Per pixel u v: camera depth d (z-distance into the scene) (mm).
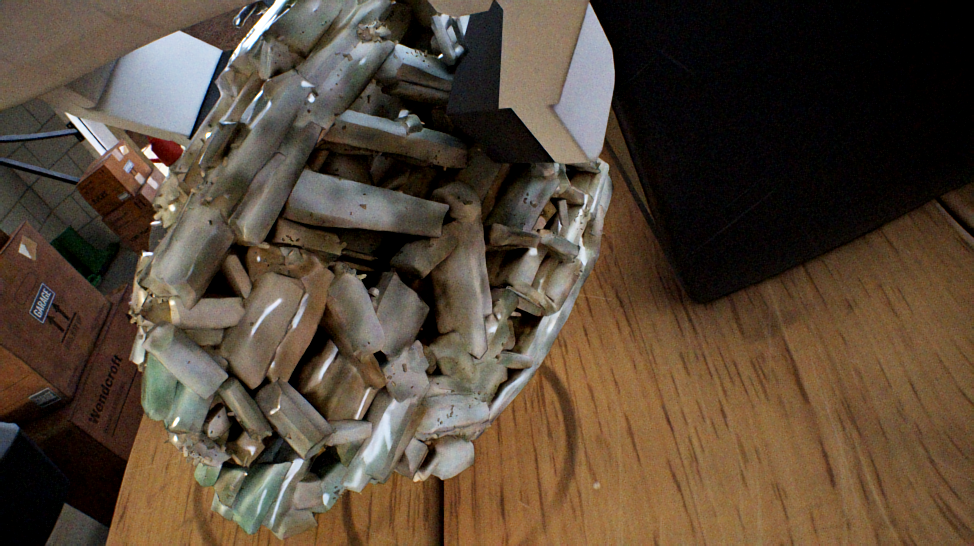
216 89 101
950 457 98
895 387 113
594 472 136
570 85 68
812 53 105
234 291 68
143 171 2840
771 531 108
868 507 100
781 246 138
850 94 112
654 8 98
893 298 126
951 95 113
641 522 123
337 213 70
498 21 71
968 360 107
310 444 69
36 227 3150
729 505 116
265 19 82
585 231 109
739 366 136
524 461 146
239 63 78
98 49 52
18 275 1167
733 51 104
